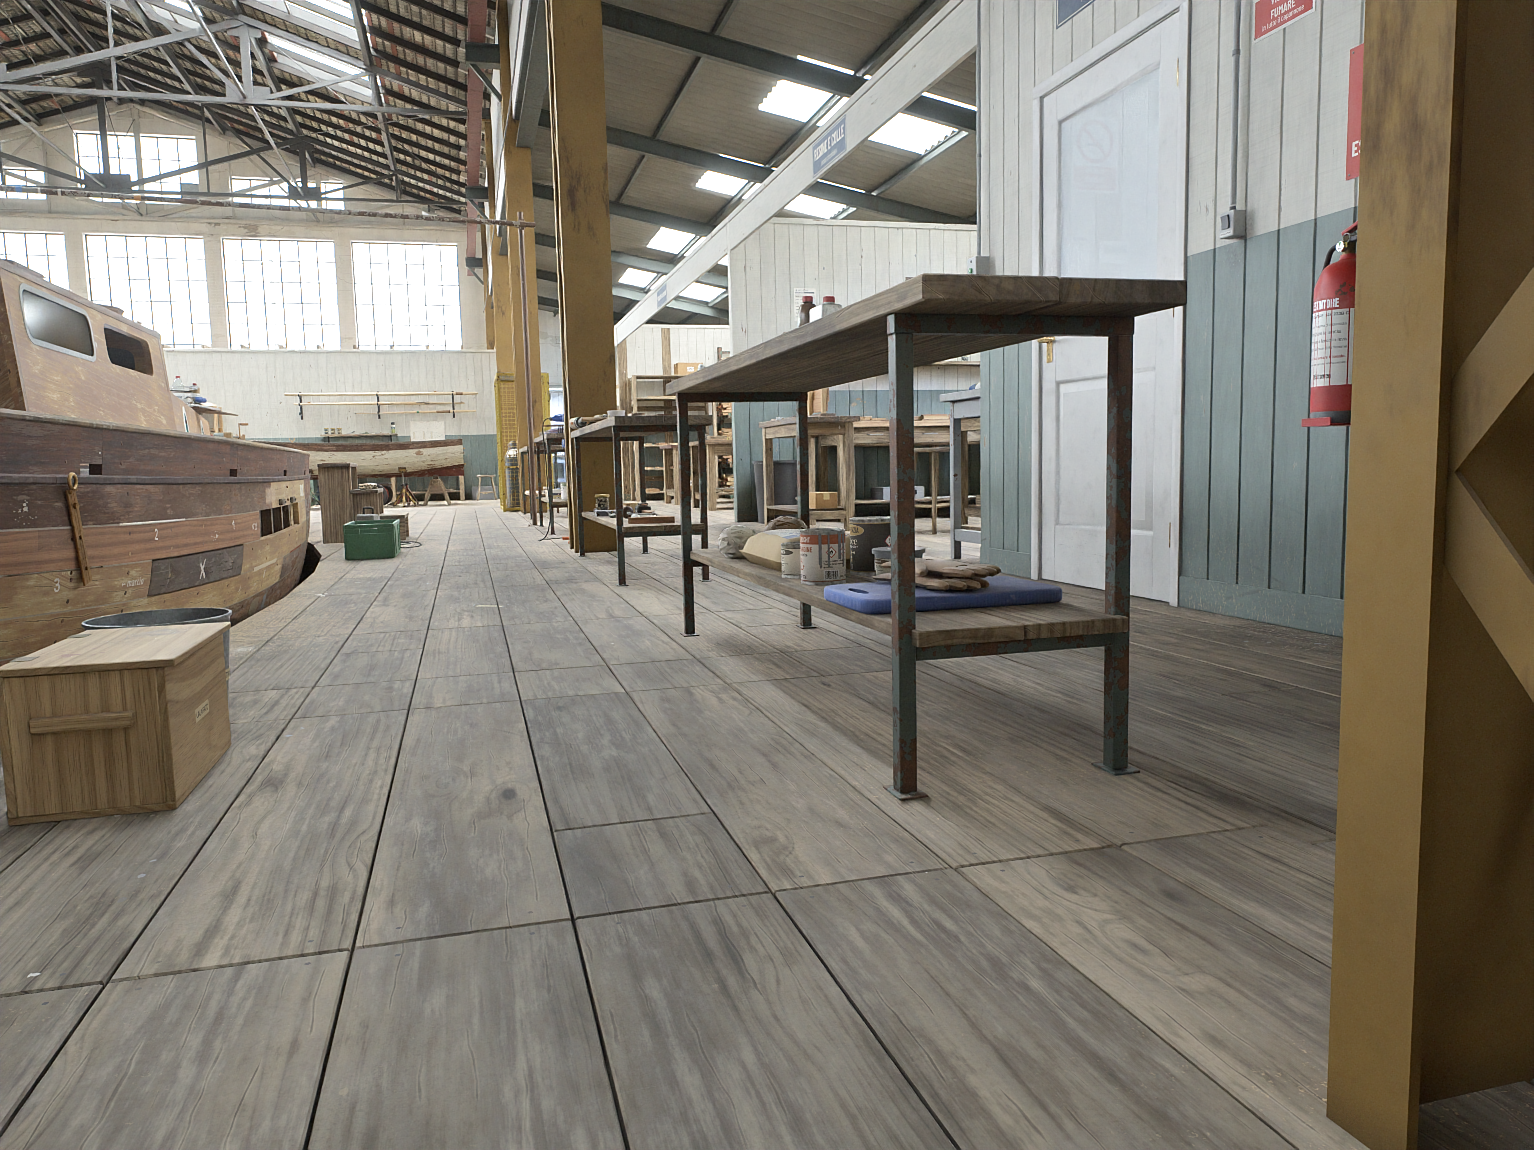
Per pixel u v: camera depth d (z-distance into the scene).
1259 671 2.591
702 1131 0.857
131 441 3.015
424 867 1.445
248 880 1.414
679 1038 0.997
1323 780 1.725
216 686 2.030
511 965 1.153
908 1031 0.999
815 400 8.215
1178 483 3.668
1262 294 3.253
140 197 8.455
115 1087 0.941
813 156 7.183
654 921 1.255
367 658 3.088
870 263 9.855
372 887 1.380
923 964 1.131
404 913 1.296
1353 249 2.787
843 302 9.822
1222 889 1.306
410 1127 0.872
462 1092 0.920
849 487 8.098
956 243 10.066
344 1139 0.859
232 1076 0.953
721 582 4.841
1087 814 1.592
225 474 3.939
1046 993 1.064
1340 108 2.933
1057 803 1.646
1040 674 2.620
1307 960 1.120
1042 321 1.682
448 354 19.306
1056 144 4.322
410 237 27.065
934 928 1.217
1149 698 2.335
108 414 4.721
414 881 1.397
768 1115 0.876
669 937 1.211
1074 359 4.277
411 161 24.262
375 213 9.176
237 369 18.409
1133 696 2.358
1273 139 3.177
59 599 2.644
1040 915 1.246
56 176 24.887
